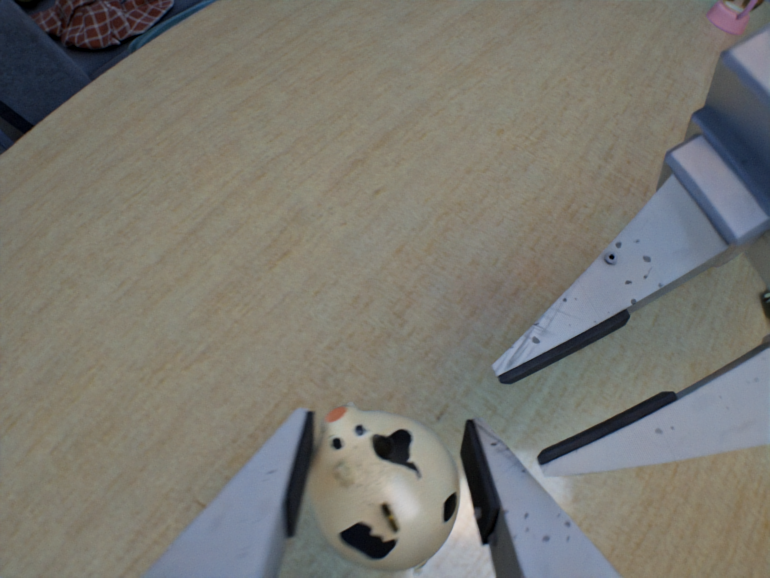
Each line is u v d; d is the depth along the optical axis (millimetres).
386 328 325
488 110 435
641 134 425
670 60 497
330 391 304
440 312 331
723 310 329
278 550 77
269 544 69
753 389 67
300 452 95
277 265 350
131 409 295
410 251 356
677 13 565
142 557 248
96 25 1095
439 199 380
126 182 395
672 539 250
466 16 523
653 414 75
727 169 76
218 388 304
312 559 252
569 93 452
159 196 385
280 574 247
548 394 301
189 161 405
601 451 78
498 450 99
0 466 269
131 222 372
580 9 545
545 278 344
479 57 479
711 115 80
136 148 416
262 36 503
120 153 414
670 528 253
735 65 65
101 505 262
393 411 297
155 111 442
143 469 276
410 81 456
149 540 254
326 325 327
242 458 282
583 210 376
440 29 506
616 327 88
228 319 329
